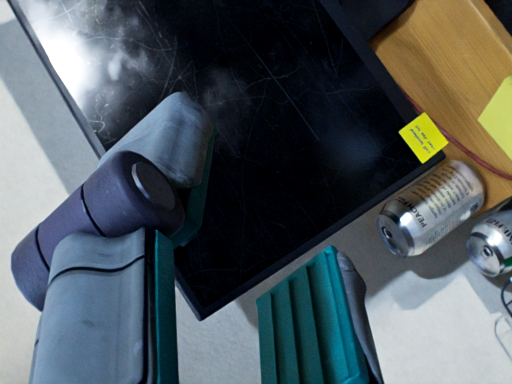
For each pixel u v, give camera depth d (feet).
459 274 2.732
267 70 2.225
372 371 0.429
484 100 2.240
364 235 2.710
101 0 2.179
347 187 2.169
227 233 2.052
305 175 2.152
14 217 2.489
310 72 2.255
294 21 2.297
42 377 0.249
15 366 2.331
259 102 2.188
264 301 0.538
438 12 2.210
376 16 2.454
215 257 2.025
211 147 0.446
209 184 2.082
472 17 2.080
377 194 2.183
